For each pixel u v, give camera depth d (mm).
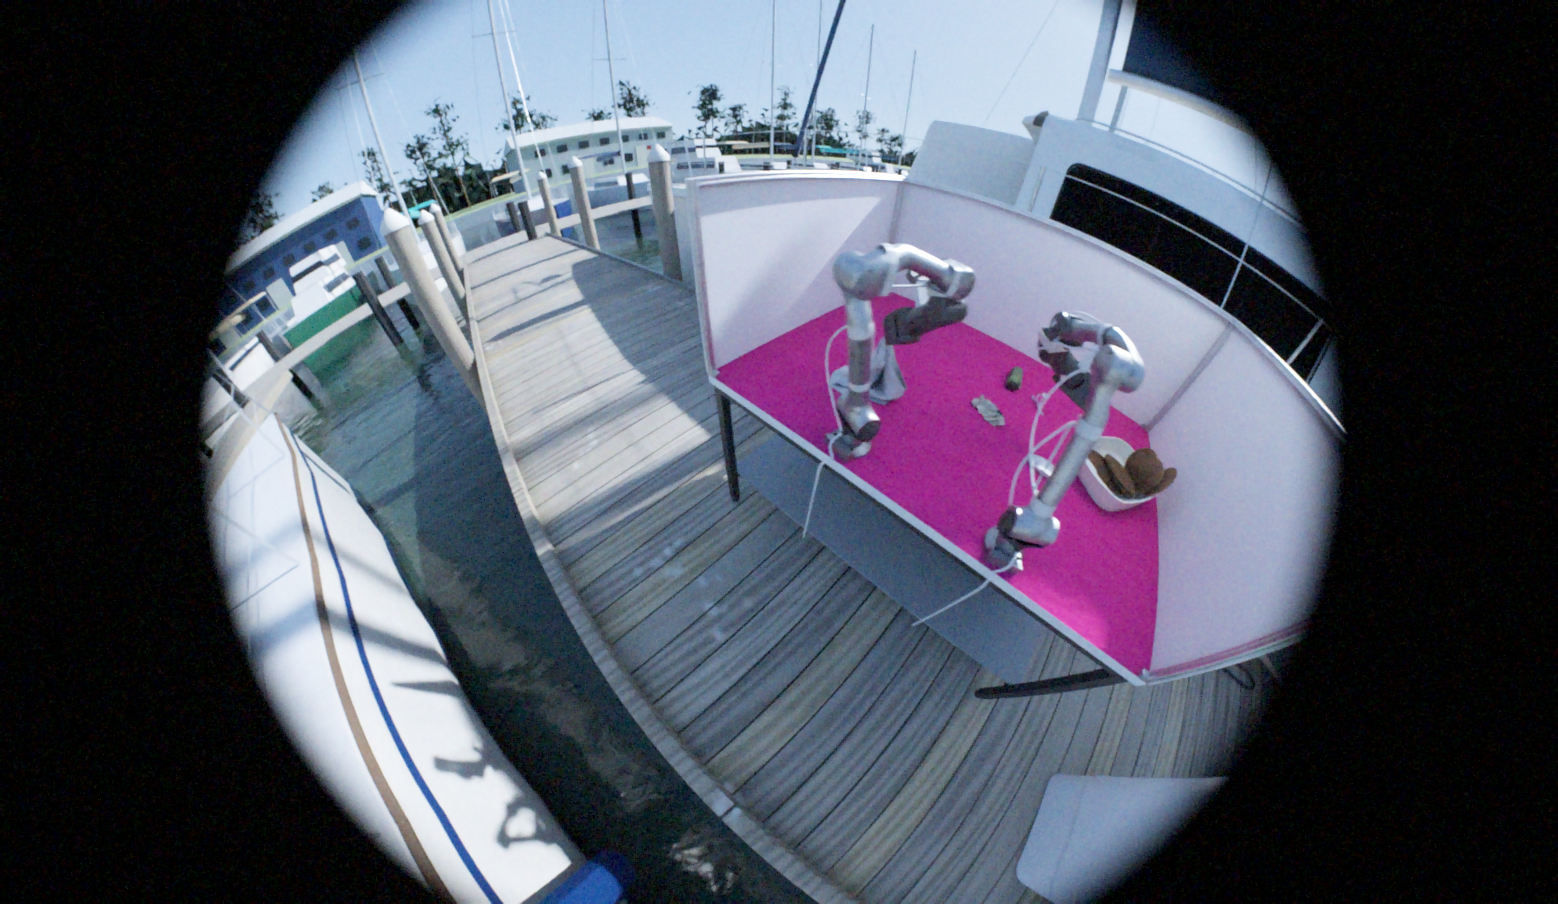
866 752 846
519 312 3167
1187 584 408
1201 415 591
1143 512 655
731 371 1032
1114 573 547
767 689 1015
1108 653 427
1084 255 826
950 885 460
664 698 970
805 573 1338
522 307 3260
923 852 566
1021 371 1027
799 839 639
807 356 1098
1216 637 263
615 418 1952
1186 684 717
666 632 1145
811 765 823
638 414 1978
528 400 2074
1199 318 595
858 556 1160
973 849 540
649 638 1122
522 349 2571
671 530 1461
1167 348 732
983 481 752
